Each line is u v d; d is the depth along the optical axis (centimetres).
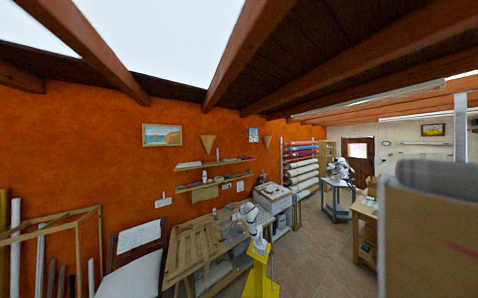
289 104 168.5
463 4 38.5
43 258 88.8
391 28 51.9
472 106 151.3
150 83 101.7
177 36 59.1
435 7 42.7
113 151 111.5
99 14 48.4
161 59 75.4
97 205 104.2
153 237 117.4
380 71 89.2
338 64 70.0
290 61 76.1
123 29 55.0
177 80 101.6
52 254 92.3
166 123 136.1
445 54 71.9
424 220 36.6
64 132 95.6
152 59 75.2
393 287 42.4
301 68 83.7
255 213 106.8
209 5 45.8
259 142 218.3
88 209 101.0
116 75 66.9
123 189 115.4
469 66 66.6
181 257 98.9
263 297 105.6
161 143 132.3
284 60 75.0
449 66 71.6
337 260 143.0
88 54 50.6
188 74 92.7
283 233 180.1
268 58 72.9
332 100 128.8
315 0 42.9
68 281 96.6
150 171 127.6
